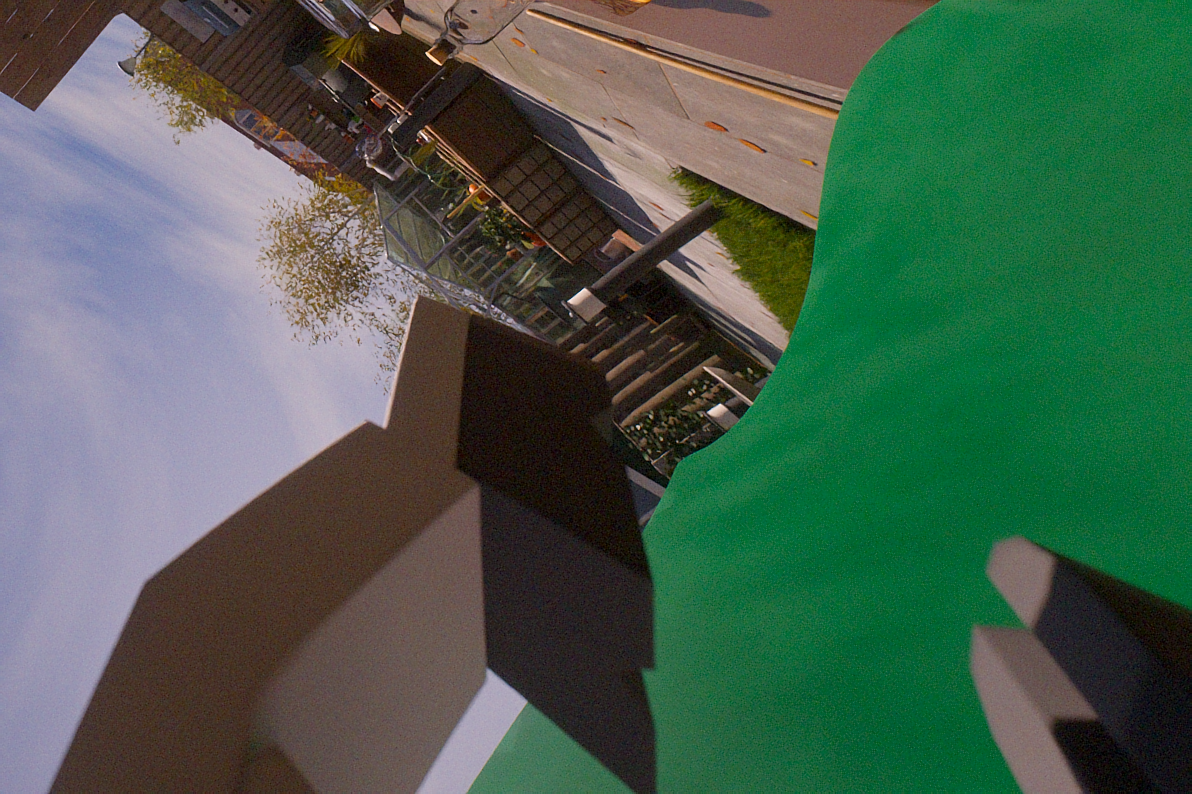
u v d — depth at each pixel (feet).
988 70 0.600
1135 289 0.366
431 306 0.166
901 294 0.510
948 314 0.451
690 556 0.392
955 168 0.565
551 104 9.819
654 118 7.042
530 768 0.285
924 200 0.571
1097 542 0.248
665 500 0.510
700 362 23.269
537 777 0.277
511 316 22.747
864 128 0.709
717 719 0.250
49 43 8.561
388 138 23.959
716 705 0.257
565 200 15.295
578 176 14.081
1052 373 0.349
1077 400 0.323
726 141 6.266
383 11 6.840
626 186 11.336
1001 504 0.287
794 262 7.992
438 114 11.940
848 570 0.295
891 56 0.723
